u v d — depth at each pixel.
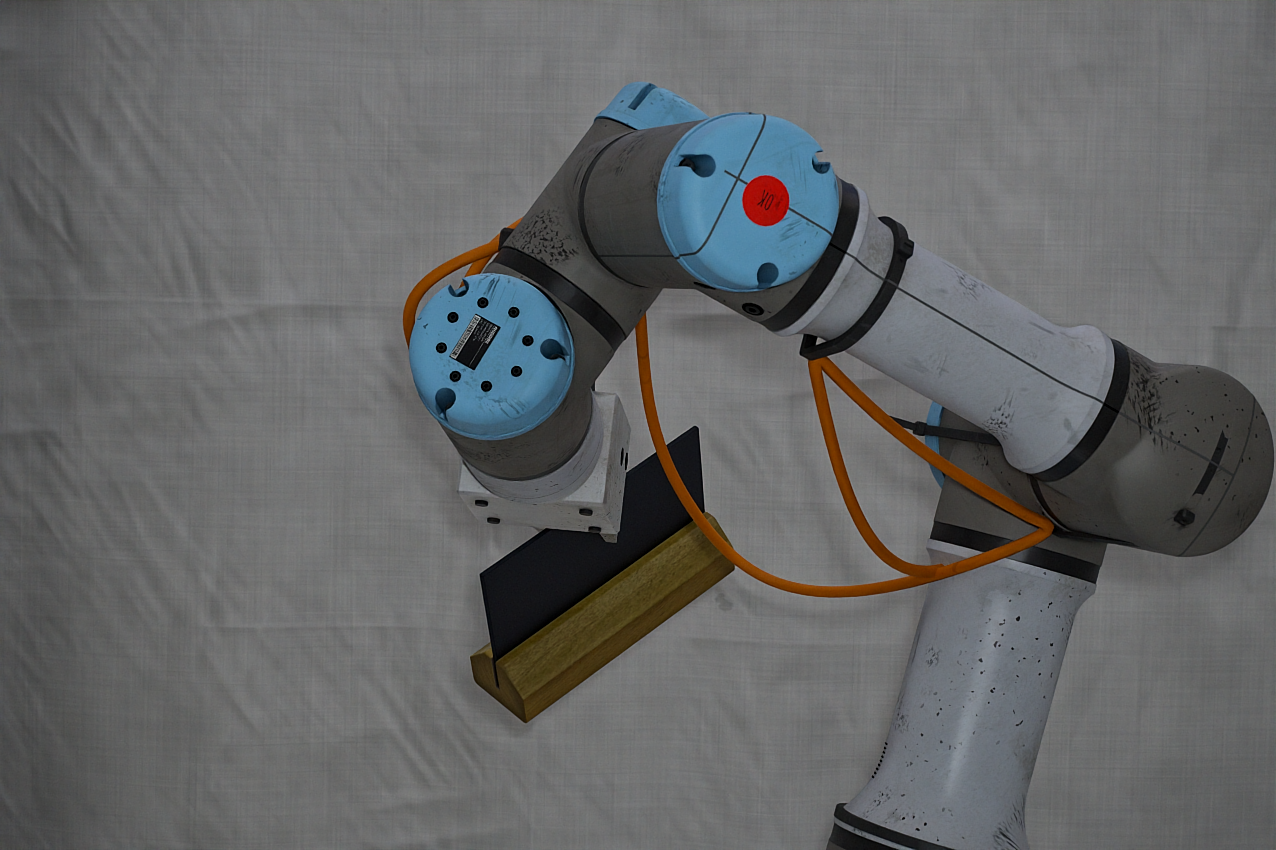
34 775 1.740
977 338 0.913
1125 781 1.669
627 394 1.691
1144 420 0.932
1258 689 1.680
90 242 1.706
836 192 0.868
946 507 1.044
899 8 1.667
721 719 1.696
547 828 1.700
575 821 1.700
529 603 1.242
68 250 1.712
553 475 1.029
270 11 1.681
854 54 1.667
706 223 0.850
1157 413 0.933
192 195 1.689
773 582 1.094
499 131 1.687
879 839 1.017
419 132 1.698
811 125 1.665
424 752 1.724
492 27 1.685
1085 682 1.665
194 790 1.707
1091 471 0.936
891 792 1.031
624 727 1.703
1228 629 1.673
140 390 1.702
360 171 1.699
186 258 1.692
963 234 1.673
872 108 1.670
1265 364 1.665
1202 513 0.939
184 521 1.700
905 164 1.673
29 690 1.738
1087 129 1.649
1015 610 1.024
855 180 1.672
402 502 1.716
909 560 1.688
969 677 1.024
